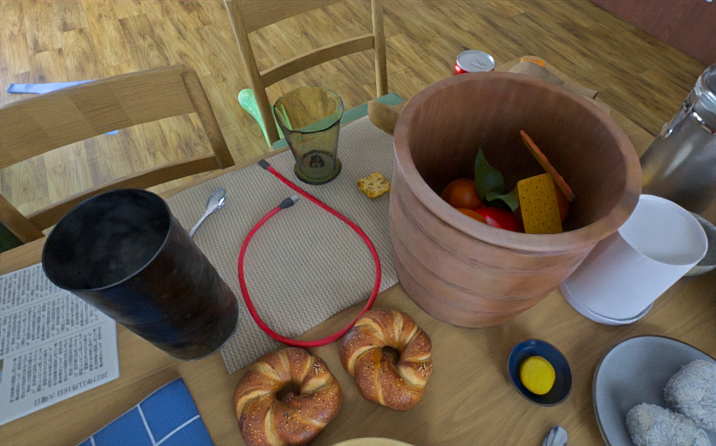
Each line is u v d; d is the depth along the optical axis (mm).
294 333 482
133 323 357
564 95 405
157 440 407
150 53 2043
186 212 586
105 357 459
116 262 403
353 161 654
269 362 433
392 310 480
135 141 1664
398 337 456
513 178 523
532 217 409
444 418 432
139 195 361
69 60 1996
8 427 421
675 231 430
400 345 456
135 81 661
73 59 2001
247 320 491
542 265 327
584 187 424
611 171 372
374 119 629
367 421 429
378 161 655
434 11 2344
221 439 417
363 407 438
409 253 404
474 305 401
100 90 649
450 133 476
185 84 687
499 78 419
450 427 427
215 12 2296
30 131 641
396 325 460
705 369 425
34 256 542
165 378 452
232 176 629
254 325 487
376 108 621
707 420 403
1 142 628
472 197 503
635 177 341
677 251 415
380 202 605
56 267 326
